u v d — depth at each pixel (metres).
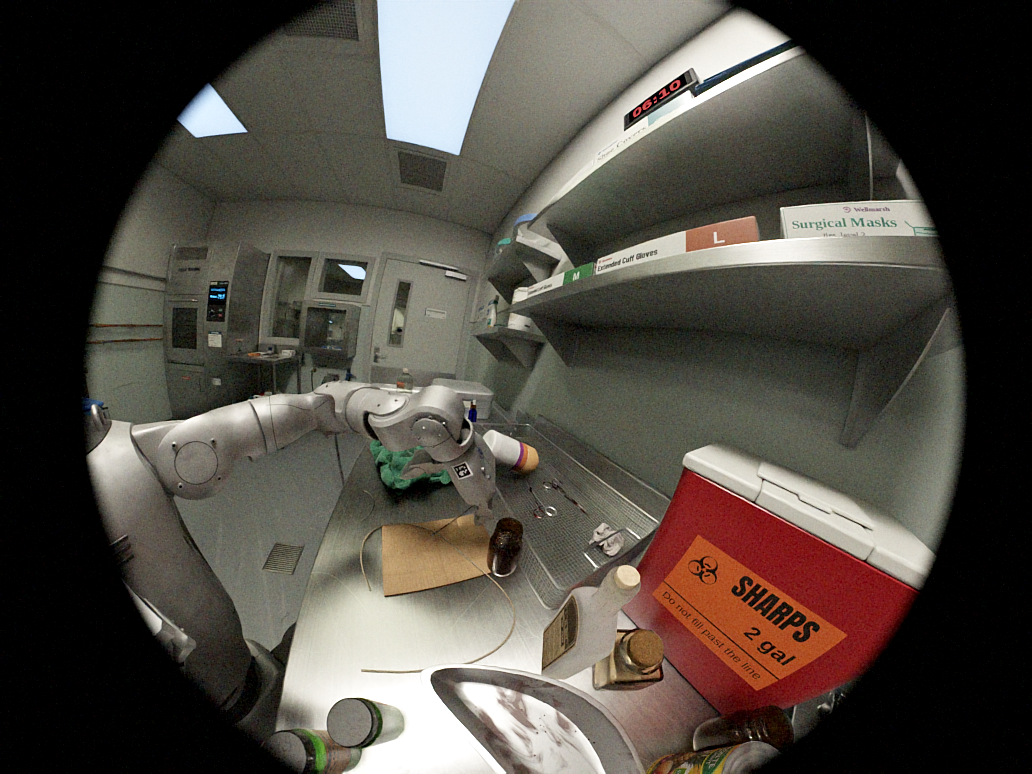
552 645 0.115
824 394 0.125
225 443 0.071
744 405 0.249
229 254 0.559
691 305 0.244
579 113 0.534
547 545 0.301
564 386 0.736
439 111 0.535
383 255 1.679
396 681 0.066
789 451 0.168
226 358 0.746
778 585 0.053
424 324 2.105
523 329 0.857
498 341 1.327
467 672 0.087
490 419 0.954
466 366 2.457
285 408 0.142
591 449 0.532
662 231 0.383
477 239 2.095
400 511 0.304
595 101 0.437
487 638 0.138
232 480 0.604
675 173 0.219
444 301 2.137
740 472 0.122
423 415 0.171
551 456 0.667
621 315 0.412
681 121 0.113
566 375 0.731
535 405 0.909
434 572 0.209
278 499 0.756
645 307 0.322
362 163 0.827
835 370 0.109
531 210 1.159
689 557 0.131
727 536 0.107
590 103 0.456
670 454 0.374
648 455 0.422
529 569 0.251
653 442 0.415
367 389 0.203
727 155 0.126
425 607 0.158
